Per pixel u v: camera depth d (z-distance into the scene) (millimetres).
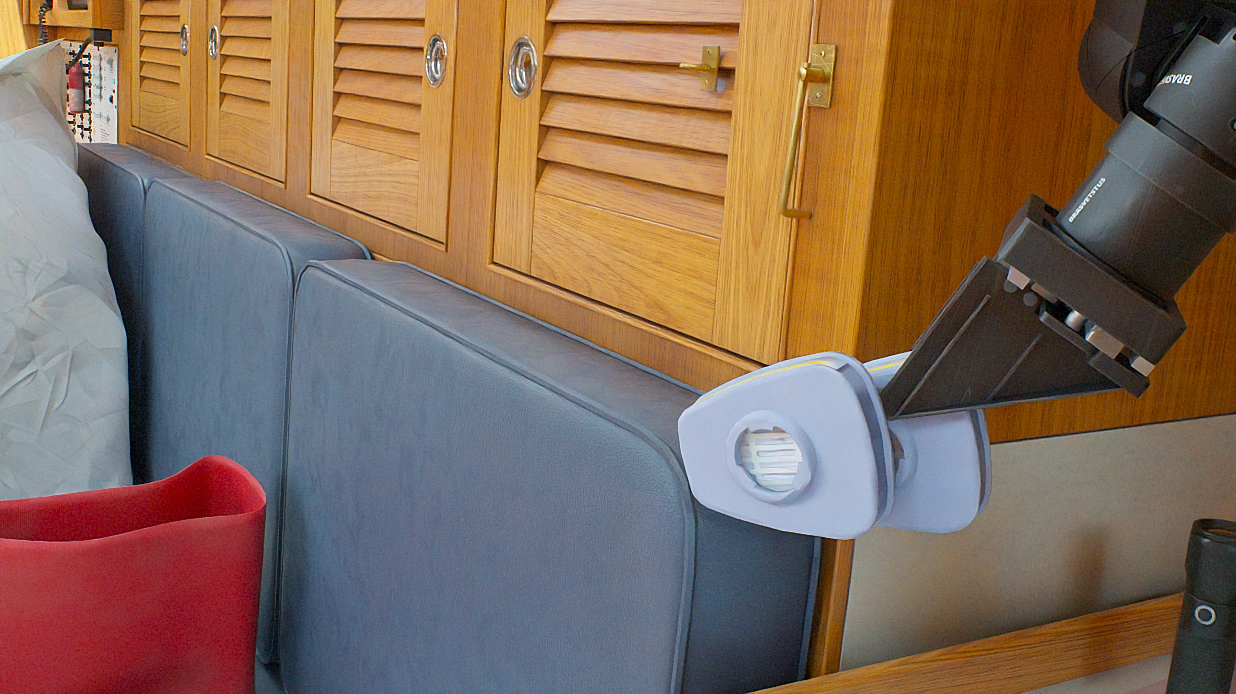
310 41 1389
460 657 867
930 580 731
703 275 784
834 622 700
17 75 2016
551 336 898
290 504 1201
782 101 710
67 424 1643
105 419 1668
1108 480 793
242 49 1642
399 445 952
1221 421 840
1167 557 843
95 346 1646
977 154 678
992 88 673
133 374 1818
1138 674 776
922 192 664
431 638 907
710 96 774
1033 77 686
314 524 1131
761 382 563
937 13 643
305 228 1328
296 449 1180
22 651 1056
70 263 1639
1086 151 719
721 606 662
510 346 854
